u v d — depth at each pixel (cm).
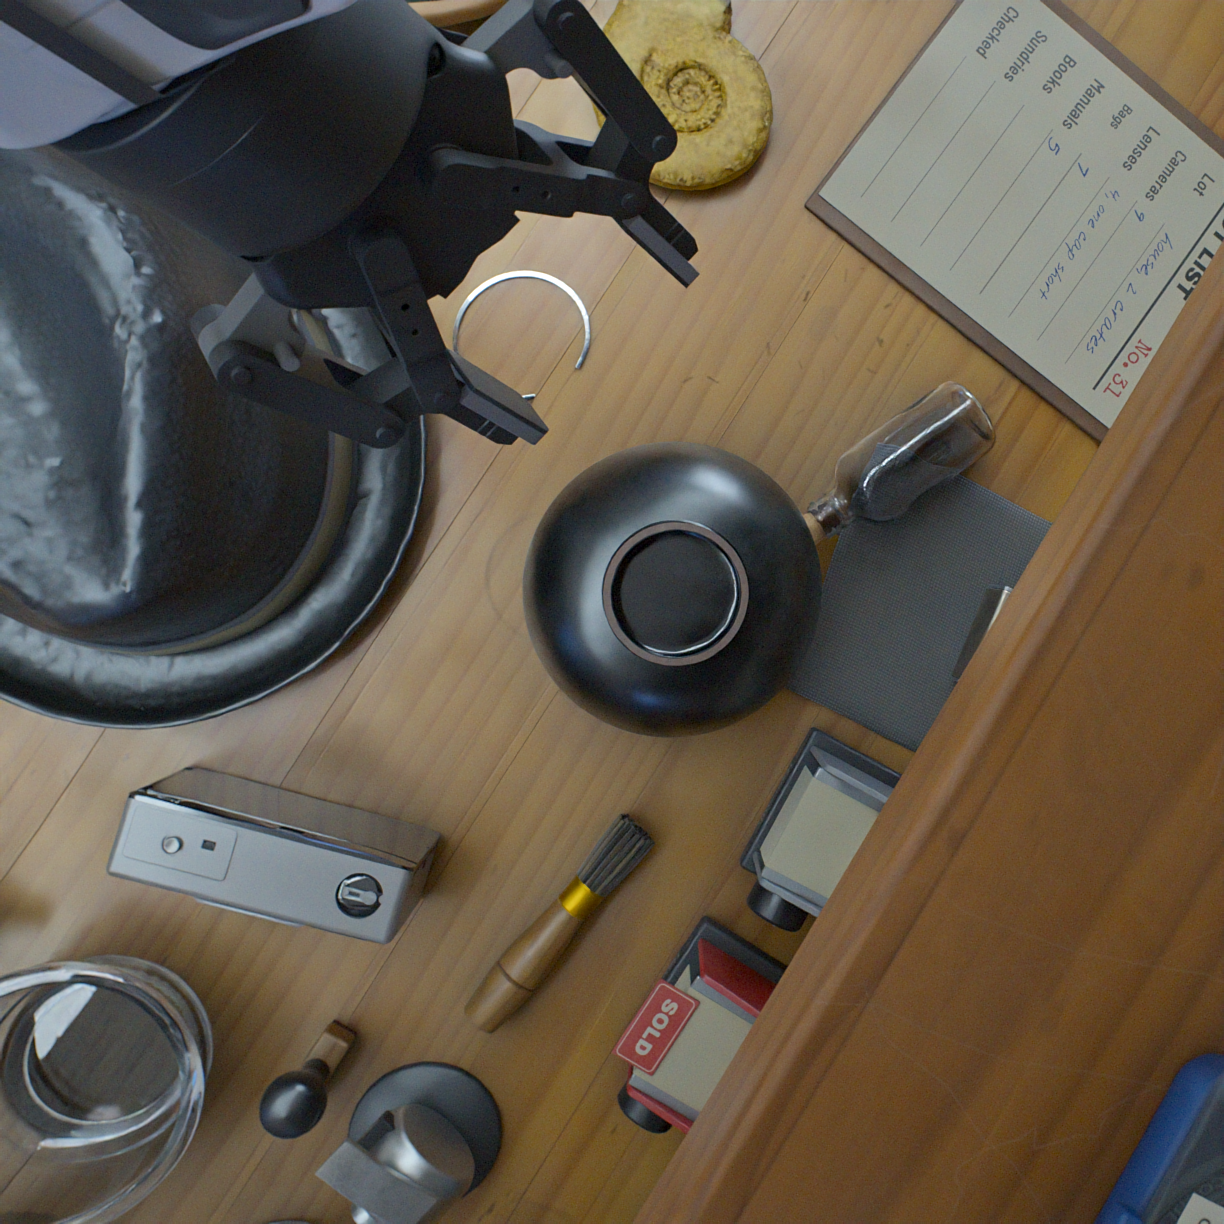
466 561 53.8
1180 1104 17.9
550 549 48.0
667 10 53.8
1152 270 59.7
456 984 53.6
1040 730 18.3
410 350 32.9
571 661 47.8
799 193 56.8
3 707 50.1
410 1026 53.2
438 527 53.6
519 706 54.2
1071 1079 18.3
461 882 53.6
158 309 40.7
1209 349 18.9
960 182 57.9
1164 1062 18.6
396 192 30.2
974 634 56.8
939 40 57.7
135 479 40.4
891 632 57.4
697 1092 49.8
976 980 18.0
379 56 26.0
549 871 54.4
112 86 21.3
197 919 51.5
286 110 24.6
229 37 20.7
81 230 39.8
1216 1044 18.8
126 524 40.5
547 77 31.4
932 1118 17.9
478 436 53.9
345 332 52.6
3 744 50.1
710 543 47.5
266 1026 52.0
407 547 51.7
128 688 50.7
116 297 39.8
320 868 46.7
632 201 34.6
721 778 55.9
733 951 54.7
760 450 56.4
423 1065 52.9
